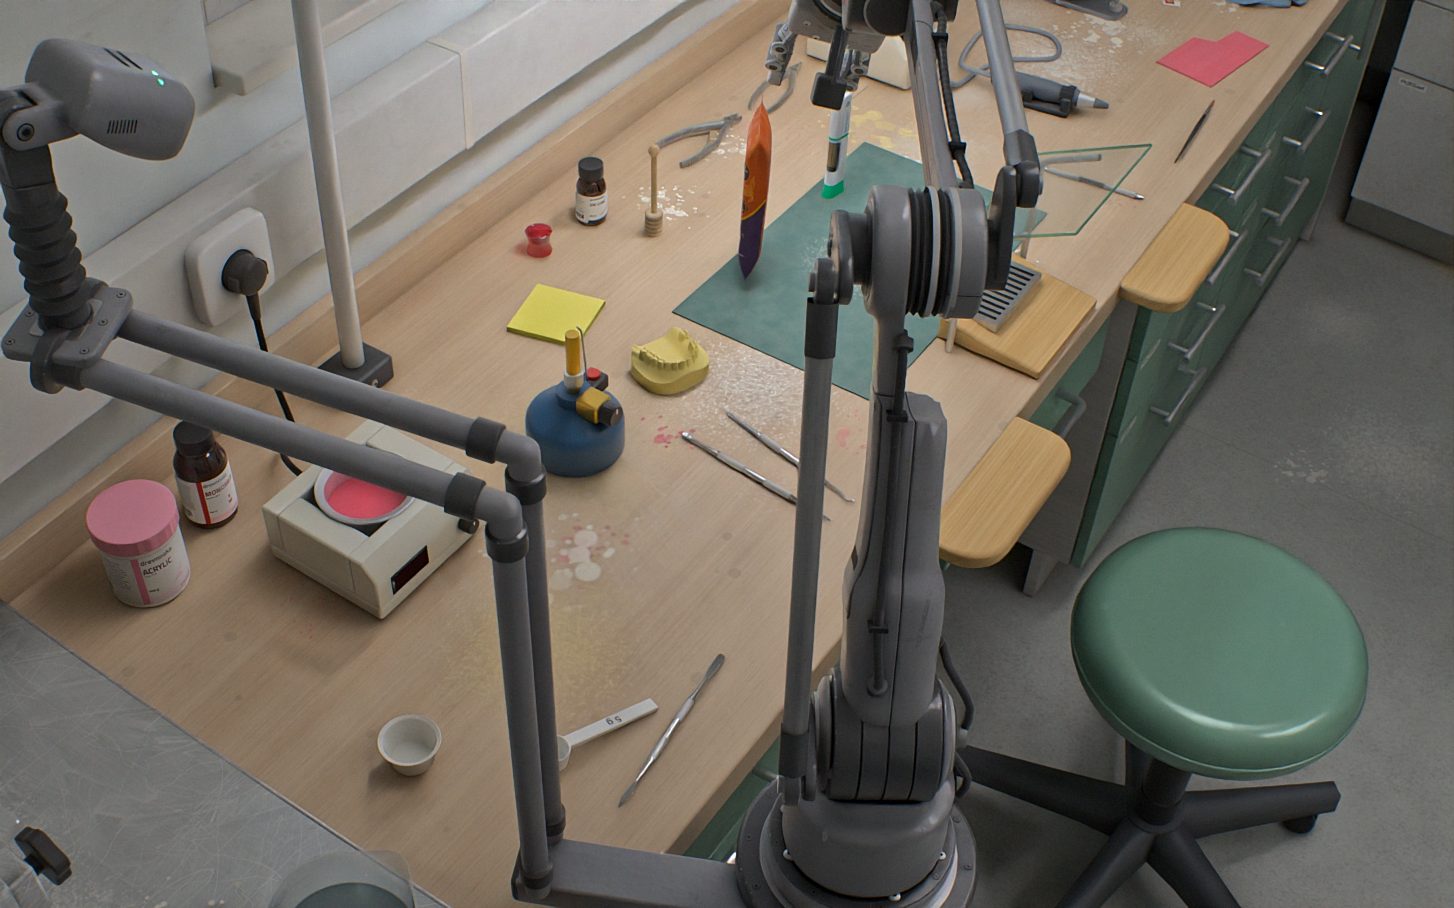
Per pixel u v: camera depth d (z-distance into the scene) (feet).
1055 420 5.986
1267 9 7.320
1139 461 8.127
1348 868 7.118
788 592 4.595
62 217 2.690
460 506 2.759
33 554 4.422
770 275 5.628
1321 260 10.487
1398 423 9.346
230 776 3.741
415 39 5.046
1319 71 7.656
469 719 4.224
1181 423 9.245
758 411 5.133
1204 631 5.967
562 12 5.406
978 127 6.403
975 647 7.982
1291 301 10.142
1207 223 6.018
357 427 4.686
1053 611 8.173
